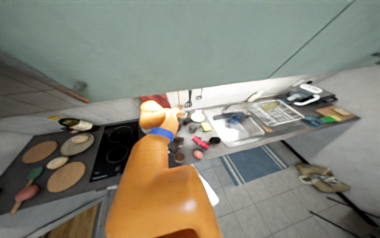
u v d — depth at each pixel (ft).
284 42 0.510
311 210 3.290
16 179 1.648
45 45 0.311
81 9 0.260
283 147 4.798
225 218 3.147
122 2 0.265
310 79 2.661
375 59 0.938
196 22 0.344
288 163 4.297
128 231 0.295
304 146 4.130
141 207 0.327
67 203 2.411
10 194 1.516
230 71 0.626
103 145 2.053
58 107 1.580
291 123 2.533
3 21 0.250
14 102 1.309
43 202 1.456
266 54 0.560
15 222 1.685
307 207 3.339
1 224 1.566
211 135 2.258
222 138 2.198
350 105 2.768
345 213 3.248
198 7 0.309
